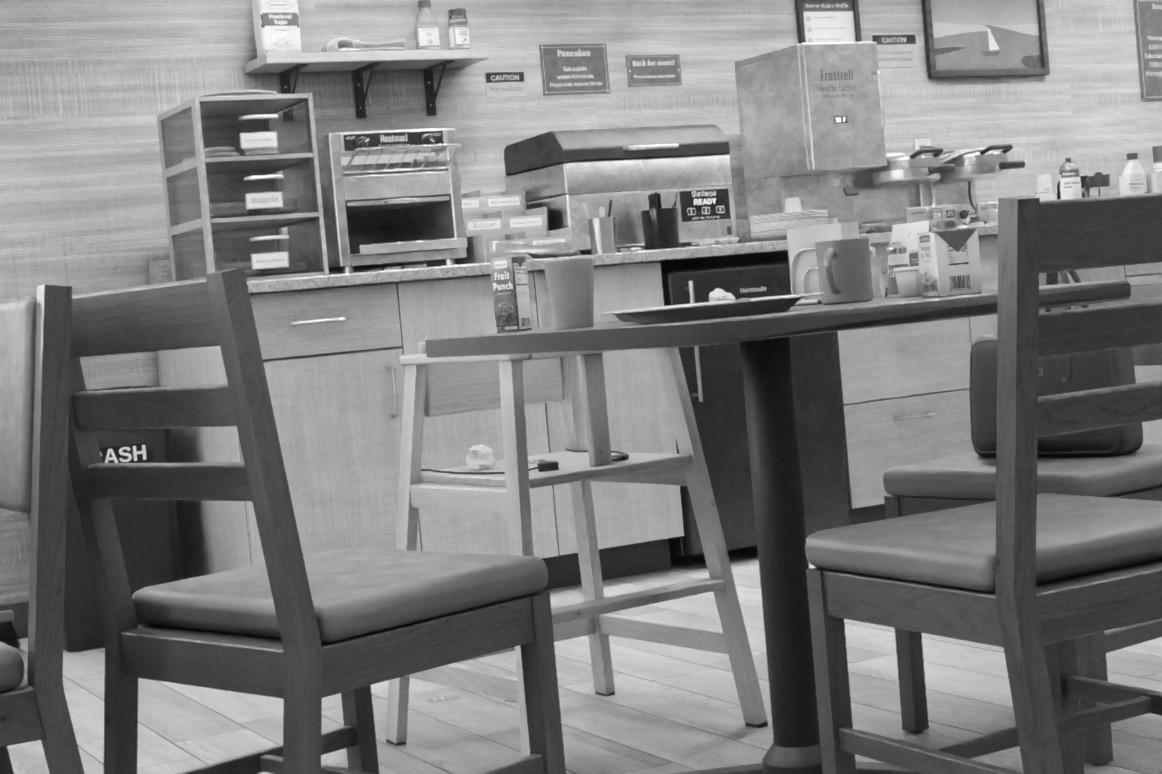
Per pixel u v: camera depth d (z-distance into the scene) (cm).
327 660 222.7
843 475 556.6
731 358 538.5
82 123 525.6
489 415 504.7
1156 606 223.3
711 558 337.9
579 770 318.2
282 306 477.8
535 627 246.7
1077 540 222.6
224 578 253.7
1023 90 683.5
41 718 211.6
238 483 221.4
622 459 335.0
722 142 557.4
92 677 447.1
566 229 527.8
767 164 595.7
